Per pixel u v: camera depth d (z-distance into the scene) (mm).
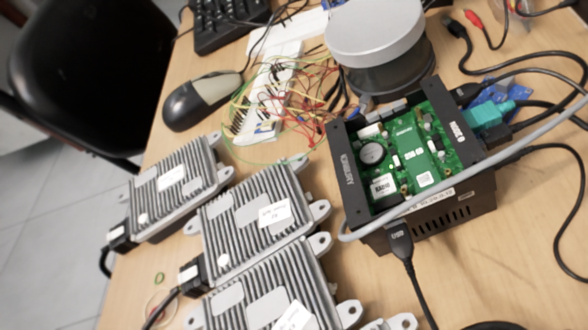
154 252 388
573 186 292
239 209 344
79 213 1680
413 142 304
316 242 308
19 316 1437
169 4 2719
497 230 291
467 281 277
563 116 257
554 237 275
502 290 266
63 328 1339
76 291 1420
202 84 479
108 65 698
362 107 392
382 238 282
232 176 386
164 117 479
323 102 431
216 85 482
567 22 391
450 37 433
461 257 288
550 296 255
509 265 274
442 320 267
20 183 1970
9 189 1969
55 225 1684
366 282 300
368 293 295
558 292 255
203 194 378
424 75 393
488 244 288
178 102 471
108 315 360
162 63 830
